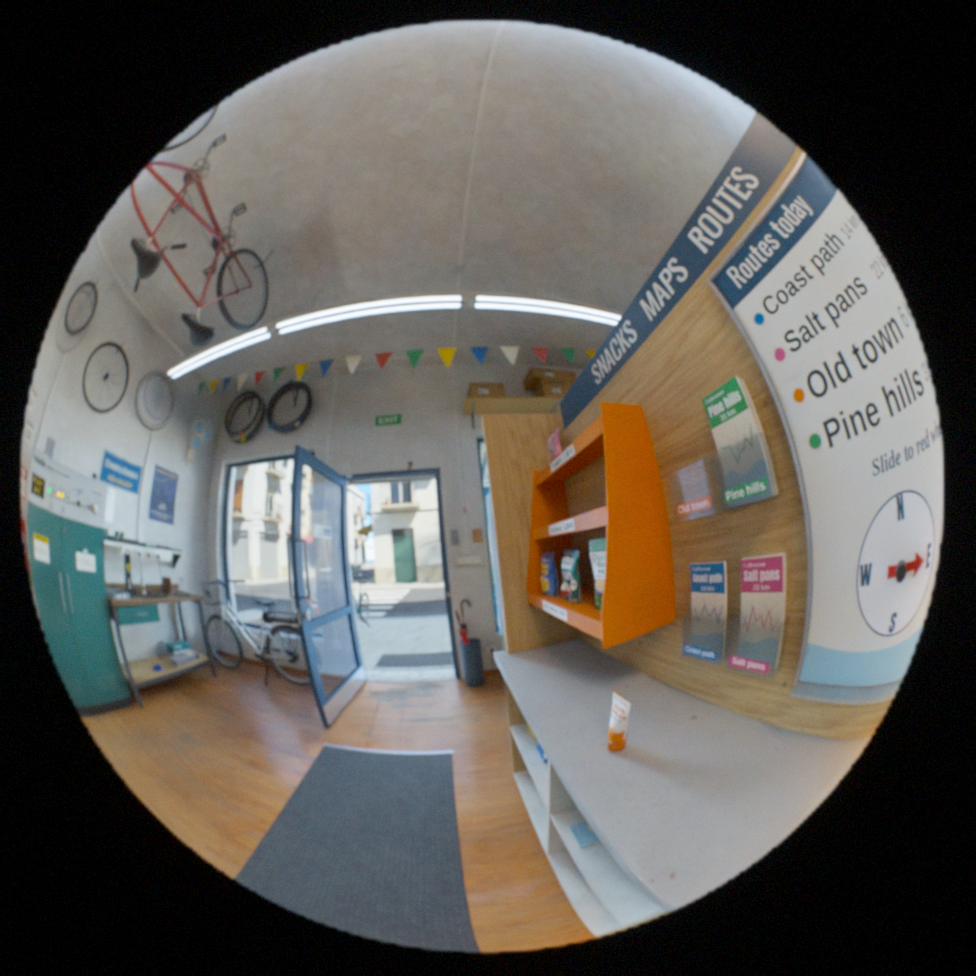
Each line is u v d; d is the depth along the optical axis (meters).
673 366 0.494
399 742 1.251
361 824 0.450
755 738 0.145
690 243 0.306
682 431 0.505
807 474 0.199
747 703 0.229
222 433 2.586
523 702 0.605
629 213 1.151
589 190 1.027
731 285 0.254
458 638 2.477
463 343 2.824
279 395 2.734
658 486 0.591
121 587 0.688
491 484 1.172
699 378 0.425
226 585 1.919
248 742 0.749
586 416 0.948
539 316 2.468
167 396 1.380
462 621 2.525
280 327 1.524
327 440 2.757
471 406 2.856
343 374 2.981
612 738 0.327
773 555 0.265
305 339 2.230
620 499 0.569
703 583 0.419
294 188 0.696
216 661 1.693
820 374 0.142
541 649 1.011
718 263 0.263
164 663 0.841
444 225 1.381
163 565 1.386
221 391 2.448
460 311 2.340
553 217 1.322
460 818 0.590
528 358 3.184
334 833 0.333
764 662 0.208
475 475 2.884
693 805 0.098
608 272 1.821
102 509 0.501
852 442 0.104
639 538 0.553
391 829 0.462
